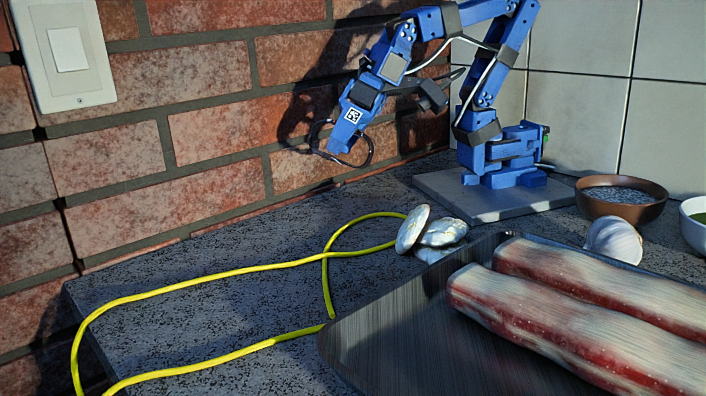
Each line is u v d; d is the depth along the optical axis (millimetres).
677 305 363
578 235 572
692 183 623
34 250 515
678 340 329
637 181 604
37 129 545
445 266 477
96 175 539
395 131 823
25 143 490
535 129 673
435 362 386
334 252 545
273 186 695
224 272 526
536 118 765
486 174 680
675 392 300
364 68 596
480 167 657
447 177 732
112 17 509
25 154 489
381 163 825
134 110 548
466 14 578
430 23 566
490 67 615
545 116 752
